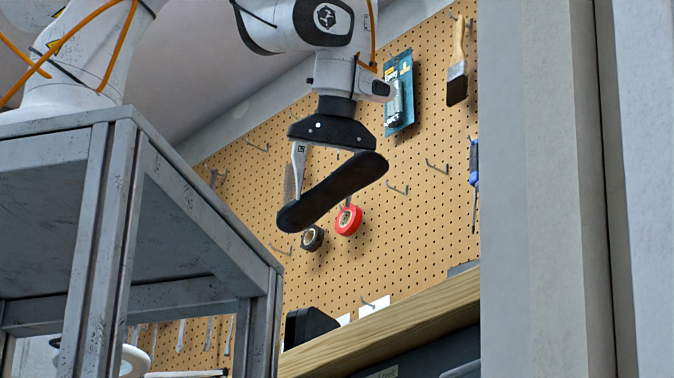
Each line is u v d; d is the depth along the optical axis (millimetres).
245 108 3660
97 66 1586
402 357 1746
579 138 1190
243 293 1591
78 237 1270
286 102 3511
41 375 3483
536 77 1255
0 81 3593
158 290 1643
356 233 3039
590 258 1138
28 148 1340
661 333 1061
